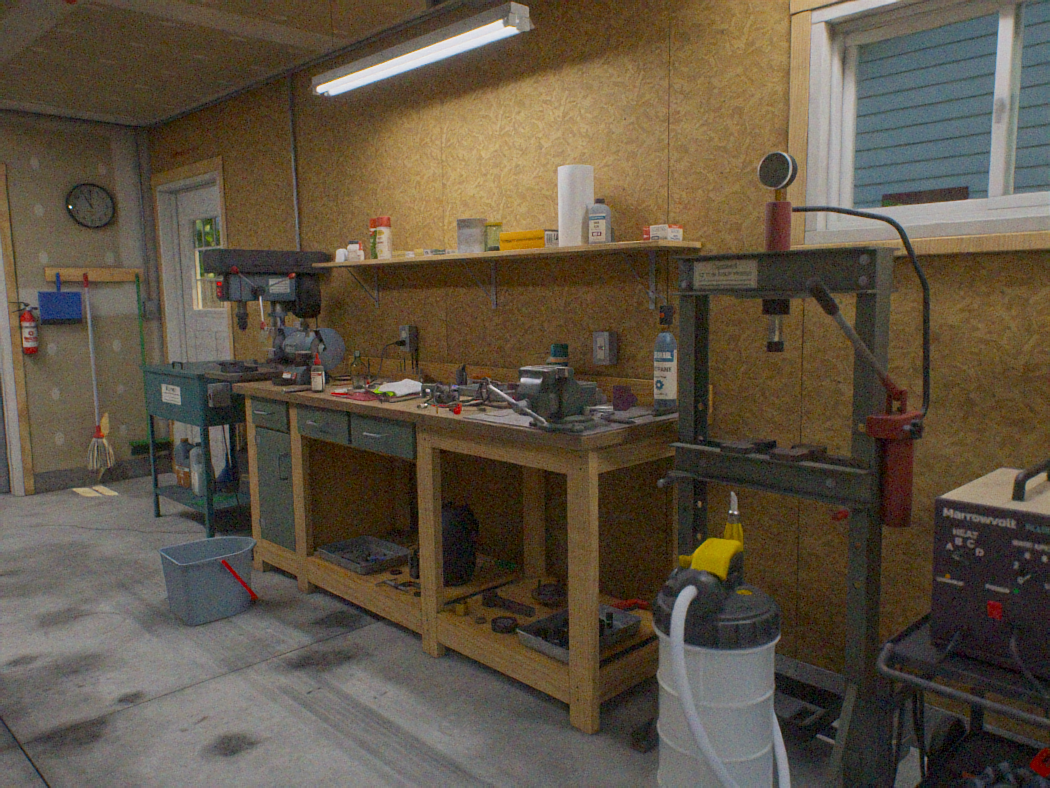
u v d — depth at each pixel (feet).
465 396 10.748
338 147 13.861
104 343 19.238
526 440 8.101
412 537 12.775
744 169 8.505
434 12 11.644
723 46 8.549
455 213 11.857
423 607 9.921
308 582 11.960
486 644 9.121
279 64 14.276
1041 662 5.305
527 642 8.739
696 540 8.297
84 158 18.678
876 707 5.739
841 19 7.723
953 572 5.629
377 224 12.336
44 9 11.528
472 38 9.170
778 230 7.126
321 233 14.509
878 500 6.860
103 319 19.185
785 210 7.108
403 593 10.401
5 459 18.524
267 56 13.797
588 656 8.006
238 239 16.800
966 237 7.018
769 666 5.936
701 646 5.777
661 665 6.130
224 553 11.915
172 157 18.706
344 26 12.301
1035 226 6.687
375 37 12.692
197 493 15.592
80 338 18.885
